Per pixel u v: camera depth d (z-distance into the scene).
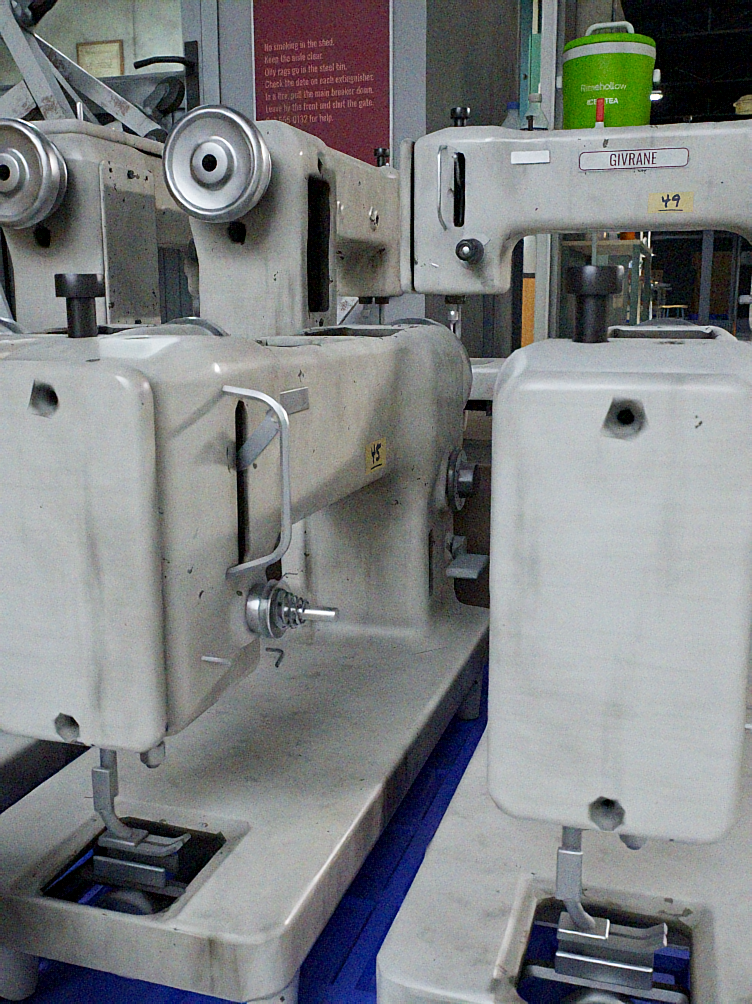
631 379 0.312
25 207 0.974
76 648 0.400
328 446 0.555
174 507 0.399
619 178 0.972
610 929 0.406
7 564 0.403
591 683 0.332
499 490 0.330
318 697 0.654
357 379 0.595
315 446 0.536
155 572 0.388
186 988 0.421
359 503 0.740
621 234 4.347
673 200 0.961
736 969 0.387
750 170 0.933
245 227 0.966
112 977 0.519
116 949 0.429
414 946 0.401
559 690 0.336
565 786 0.342
